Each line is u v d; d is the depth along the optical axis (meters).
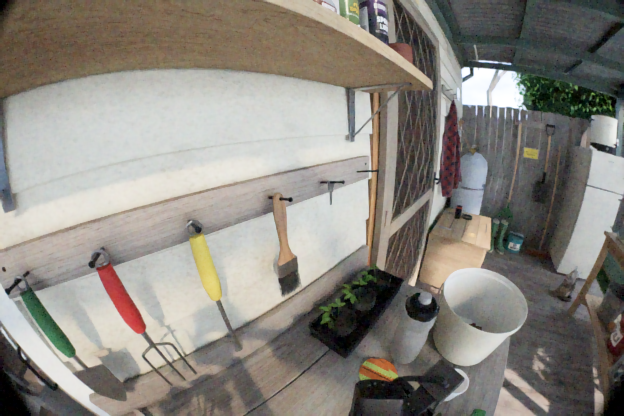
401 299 0.568
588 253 0.950
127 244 0.208
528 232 1.897
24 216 0.097
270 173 0.402
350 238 0.681
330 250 0.610
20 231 0.090
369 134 0.667
